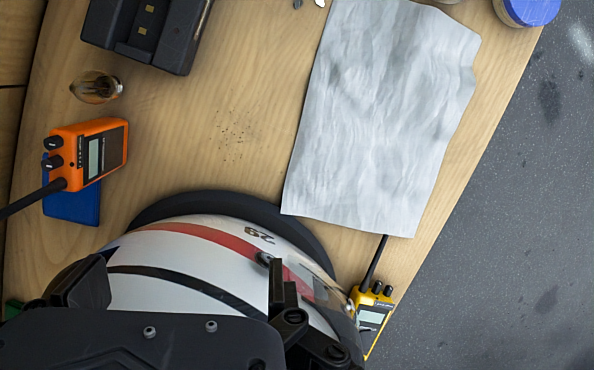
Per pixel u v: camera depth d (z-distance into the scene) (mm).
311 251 405
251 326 105
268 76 364
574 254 1510
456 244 1436
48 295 225
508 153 1324
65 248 410
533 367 1735
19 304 425
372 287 438
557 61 1220
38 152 371
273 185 402
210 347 95
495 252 1465
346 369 117
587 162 1363
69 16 330
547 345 1689
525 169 1351
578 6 1155
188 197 380
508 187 1371
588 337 1714
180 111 369
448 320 1563
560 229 1457
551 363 1743
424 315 1542
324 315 251
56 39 336
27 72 345
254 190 403
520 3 322
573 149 1339
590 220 1458
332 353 117
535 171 1357
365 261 442
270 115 377
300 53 359
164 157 384
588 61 1225
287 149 390
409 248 441
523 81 1238
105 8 278
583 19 1171
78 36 337
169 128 374
